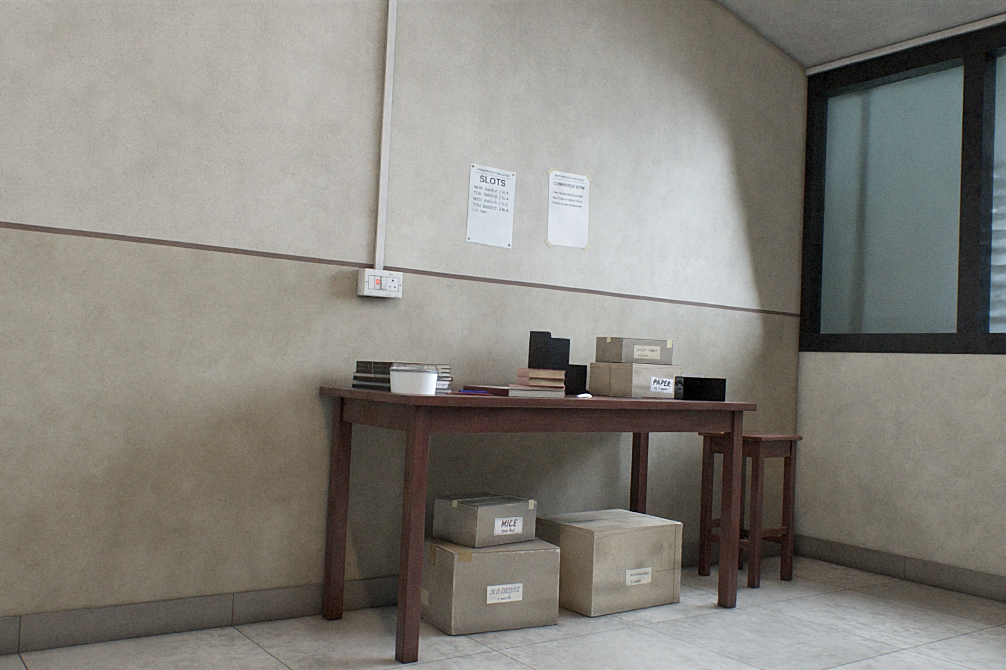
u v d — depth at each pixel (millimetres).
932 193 4280
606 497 3831
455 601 2893
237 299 2917
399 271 3260
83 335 2652
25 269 2565
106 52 2692
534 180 3616
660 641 2938
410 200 3288
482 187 3469
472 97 3446
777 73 4497
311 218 3066
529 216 3601
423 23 3322
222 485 2887
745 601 3522
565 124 3709
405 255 3275
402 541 2639
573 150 3733
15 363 2550
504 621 2977
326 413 3094
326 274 3096
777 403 4486
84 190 2655
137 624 2726
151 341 2763
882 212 4481
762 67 4431
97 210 2676
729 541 3408
